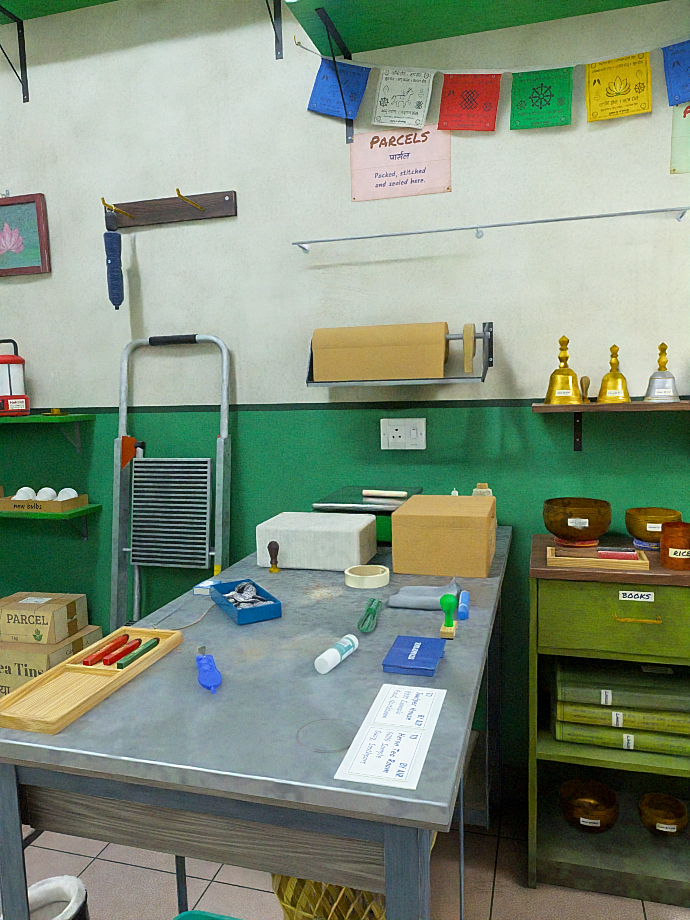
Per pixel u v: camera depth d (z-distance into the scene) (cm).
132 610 227.4
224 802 75.2
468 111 177.2
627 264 173.1
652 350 173.9
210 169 201.0
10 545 238.2
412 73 180.0
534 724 159.1
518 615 191.7
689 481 175.3
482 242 182.2
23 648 210.4
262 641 108.4
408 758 73.0
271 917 157.6
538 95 172.1
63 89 211.1
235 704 87.1
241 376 206.2
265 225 198.4
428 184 184.0
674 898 157.5
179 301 208.9
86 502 223.8
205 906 161.5
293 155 193.6
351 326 194.9
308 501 205.1
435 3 162.0
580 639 153.5
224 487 200.9
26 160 217.8
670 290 171.1
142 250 210.3
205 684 91.7
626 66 165.8
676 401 163.0
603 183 172.4
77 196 214.3
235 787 71.6
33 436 229.9
